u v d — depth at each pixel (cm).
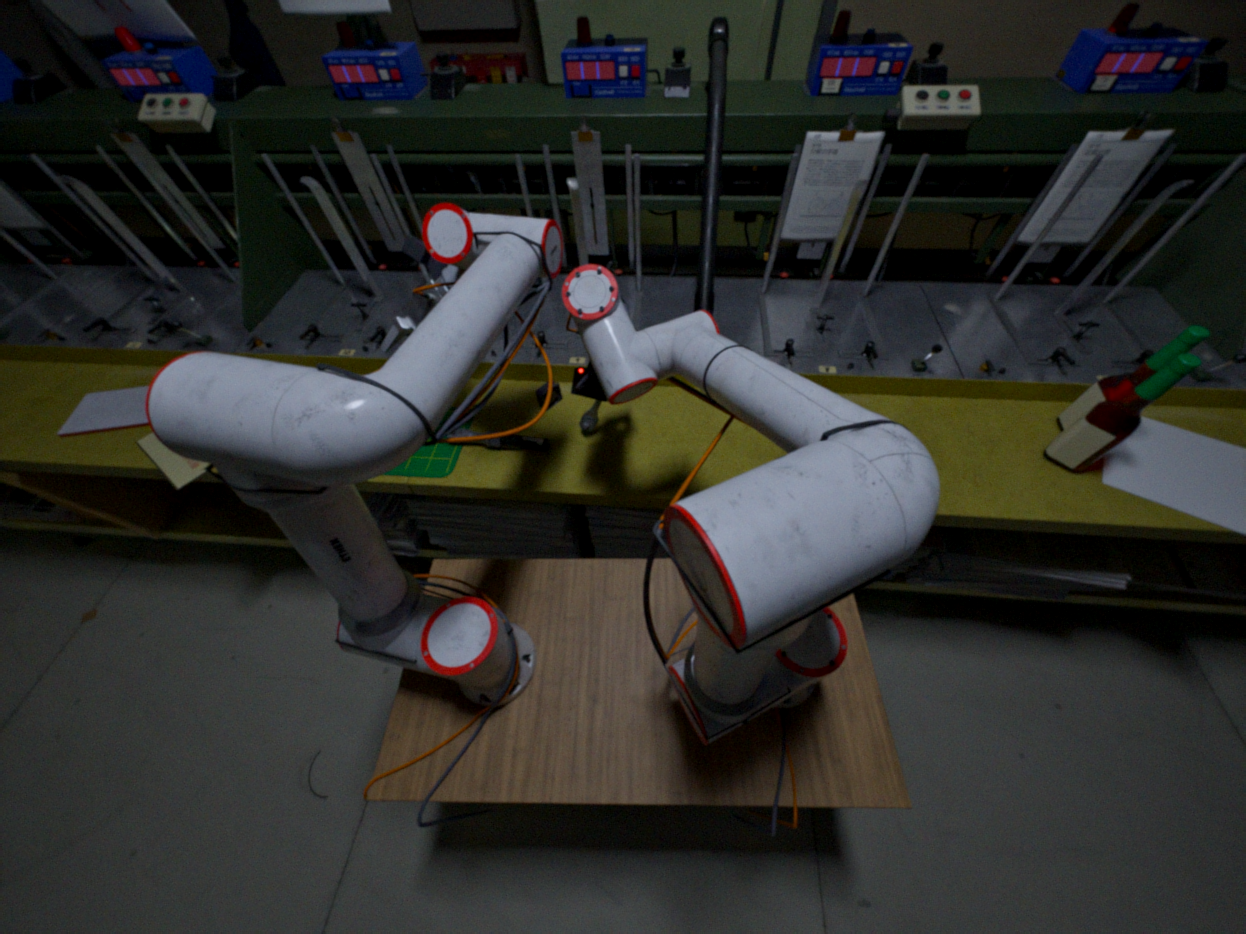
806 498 31.0
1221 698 141.2
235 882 123.8
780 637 35.7
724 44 105.6
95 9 117.7
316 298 135.2
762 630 30.6
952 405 111.1
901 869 120.9
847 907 117.1
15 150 130.8
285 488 46.5
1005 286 119.6
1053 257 126.3
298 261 141.4
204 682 153.6
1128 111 102.3
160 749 142.6
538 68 296.1
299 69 307.7
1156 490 95.5
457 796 73.9
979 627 155.7
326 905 120.5
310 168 129.3
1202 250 114.3
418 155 120.5
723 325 122.0
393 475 104.2
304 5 109.4
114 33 123.5
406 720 80.5
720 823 127.6
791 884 119.9
